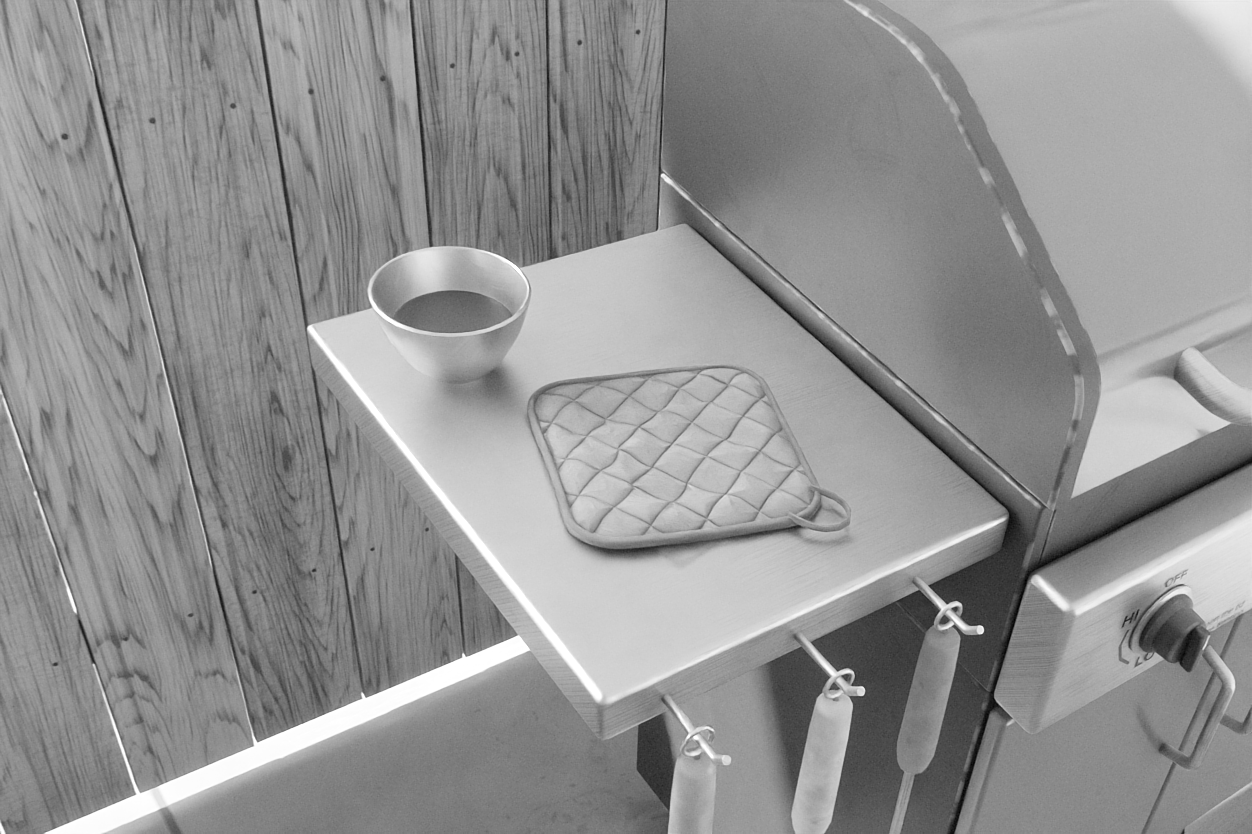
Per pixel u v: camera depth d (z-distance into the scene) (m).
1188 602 1.100
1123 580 1.036
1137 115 1.003
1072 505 1.015
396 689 1.950
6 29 1.146
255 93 1.304
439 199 1.494
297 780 1.823
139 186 1.289
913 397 1.062
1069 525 1.031
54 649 1.530
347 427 1.597
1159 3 1.057
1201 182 1.016
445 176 1.482
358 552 1.719
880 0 0.980
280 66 1.304
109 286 1.327
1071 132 0.969
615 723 0.856
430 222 1.506
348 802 1.811
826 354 1.112
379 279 1.000
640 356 1.076
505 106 1.476
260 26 1.275
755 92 1.085
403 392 1.007
